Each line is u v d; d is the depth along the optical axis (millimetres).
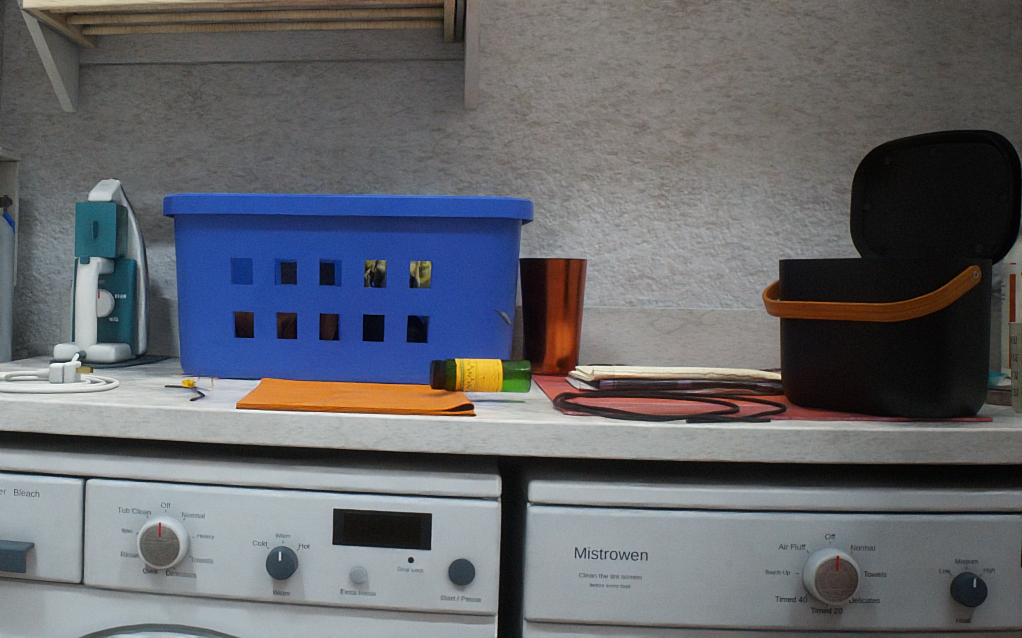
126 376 1335
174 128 1711
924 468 1024
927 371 943
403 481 1008
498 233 1285
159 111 1717
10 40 1771
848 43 1531
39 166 1749
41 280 1737
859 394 989
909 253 1096
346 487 1018
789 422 964
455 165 1628
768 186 1542
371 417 1003
